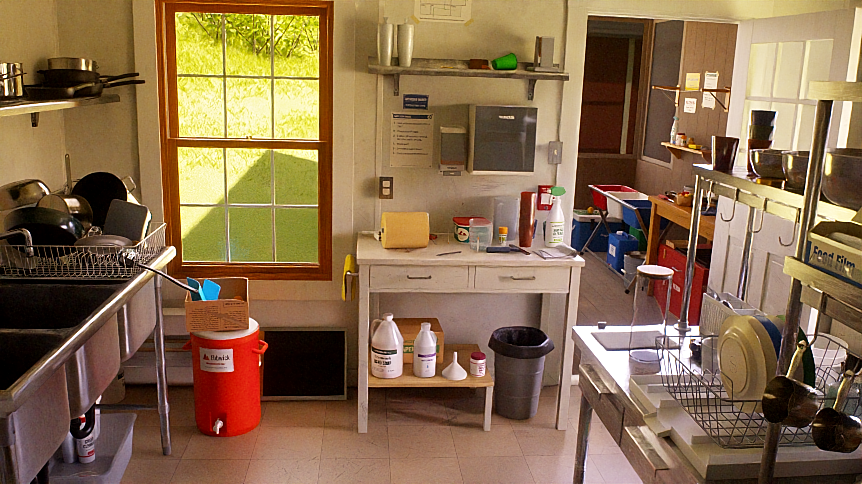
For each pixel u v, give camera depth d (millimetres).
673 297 5225
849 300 1051
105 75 3311
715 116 5682
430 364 3402
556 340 3909
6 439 1641
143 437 3241
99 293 2464
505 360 3493
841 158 1406
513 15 3506
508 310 3861
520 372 3479
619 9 3543
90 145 3470
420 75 3534
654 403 1756
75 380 2124
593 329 2299
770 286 3364
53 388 1917
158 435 3266
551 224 3462
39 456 1826
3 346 2018
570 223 3778
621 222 7078
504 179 3693
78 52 3365
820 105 1139
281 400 3675
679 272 5131
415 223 3299
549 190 3429
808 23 3060
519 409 3538
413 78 3535
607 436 3412
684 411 1713
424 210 3694
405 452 3211
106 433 3259
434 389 3874
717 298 2230
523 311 3870
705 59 5853
